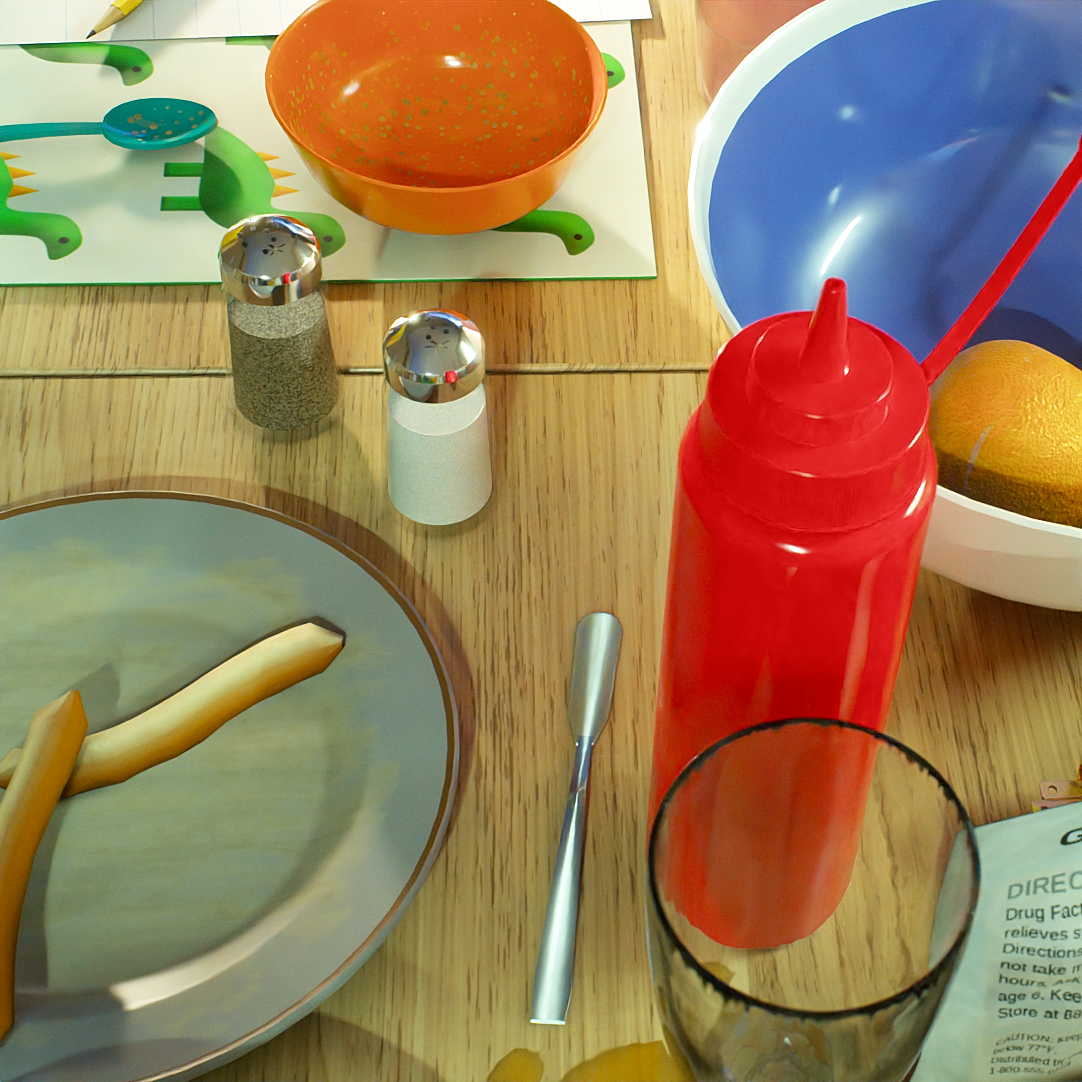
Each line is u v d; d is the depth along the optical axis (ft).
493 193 2.720
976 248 2.904
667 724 2.045
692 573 1.848
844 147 2.814
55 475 2.566
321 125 2.911
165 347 2.711
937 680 2.502
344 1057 2.144
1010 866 1.806
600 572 2.553
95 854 2.232
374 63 2.982
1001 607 2.580
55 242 2.797
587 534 2.588
